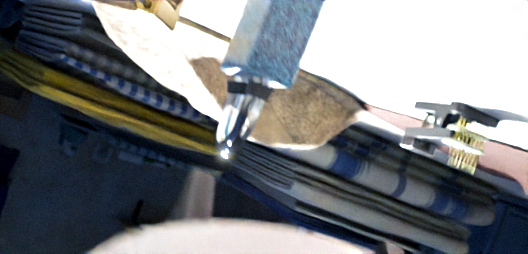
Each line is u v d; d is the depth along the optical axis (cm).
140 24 49.7
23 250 291.5
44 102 285.3
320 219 87.0
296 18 20.2
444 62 26.2
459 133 34.0
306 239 8.5
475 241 714.4
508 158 48.6
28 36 85.7
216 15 37.1
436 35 20.6
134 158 270.1
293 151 76.3
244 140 20.8
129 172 308.0
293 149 76.1
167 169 316.5
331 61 37.3
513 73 21.6
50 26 80.0
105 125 299.2
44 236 294.7
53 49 71.9
